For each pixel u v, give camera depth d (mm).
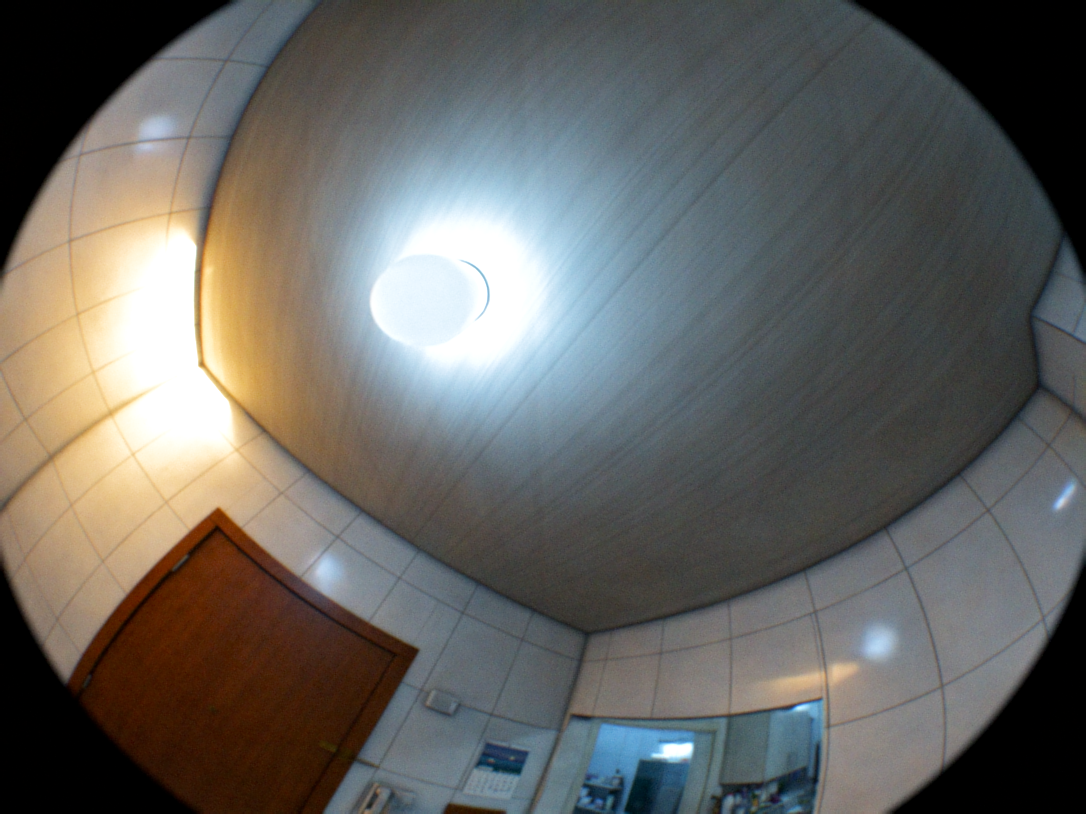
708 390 554
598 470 728
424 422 792
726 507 691
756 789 630
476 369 664
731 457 615
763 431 563
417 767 520
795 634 600
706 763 871
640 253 458
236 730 289
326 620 803
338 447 982
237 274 692
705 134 309
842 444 517
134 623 292
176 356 855
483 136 390
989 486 293
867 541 610
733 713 518
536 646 1163
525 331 589
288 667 595
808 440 540
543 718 893
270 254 623
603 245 466
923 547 423
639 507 760
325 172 468
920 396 395
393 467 942
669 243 436
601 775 1430
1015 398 235
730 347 499
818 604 614
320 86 315
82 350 333
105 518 402
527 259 511
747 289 437
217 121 288
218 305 796
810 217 331
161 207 369
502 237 498
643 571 914
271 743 330
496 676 971
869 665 334
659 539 809
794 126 241
